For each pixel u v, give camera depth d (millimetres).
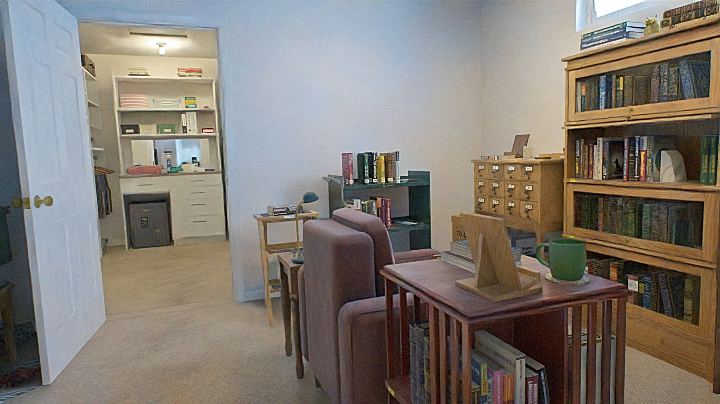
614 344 1069
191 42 5270
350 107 3646
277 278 3555
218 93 6231
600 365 1059
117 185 5894
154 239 5707
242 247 3440
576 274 1068
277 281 3391
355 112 3665
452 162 4022
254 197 3440
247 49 3331
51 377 2280
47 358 2252
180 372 2360
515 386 979
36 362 2504
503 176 3161
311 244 1820
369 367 1488
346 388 1510
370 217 1687
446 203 4036
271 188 3479
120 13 3019
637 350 2430
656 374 2175
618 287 1046
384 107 3749
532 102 3481
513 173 3062
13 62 2103
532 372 1002
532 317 1103
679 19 2176
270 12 3366
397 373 1522
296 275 2178
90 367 2457
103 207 5242
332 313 1615
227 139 3327
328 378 1729
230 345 2672
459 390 981
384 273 1281
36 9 2367
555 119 3277
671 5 2462
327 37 3532
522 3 3510
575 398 1023
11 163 2890
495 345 1034
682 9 2162
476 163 3445
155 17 3094
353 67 3627
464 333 924
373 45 3670
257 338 2760
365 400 1494
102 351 2656
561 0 3155
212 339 2770
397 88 3776
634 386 2075
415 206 3747
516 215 3063
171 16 3127
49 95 2464
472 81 4023
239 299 3455
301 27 3455
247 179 3410
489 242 1020
